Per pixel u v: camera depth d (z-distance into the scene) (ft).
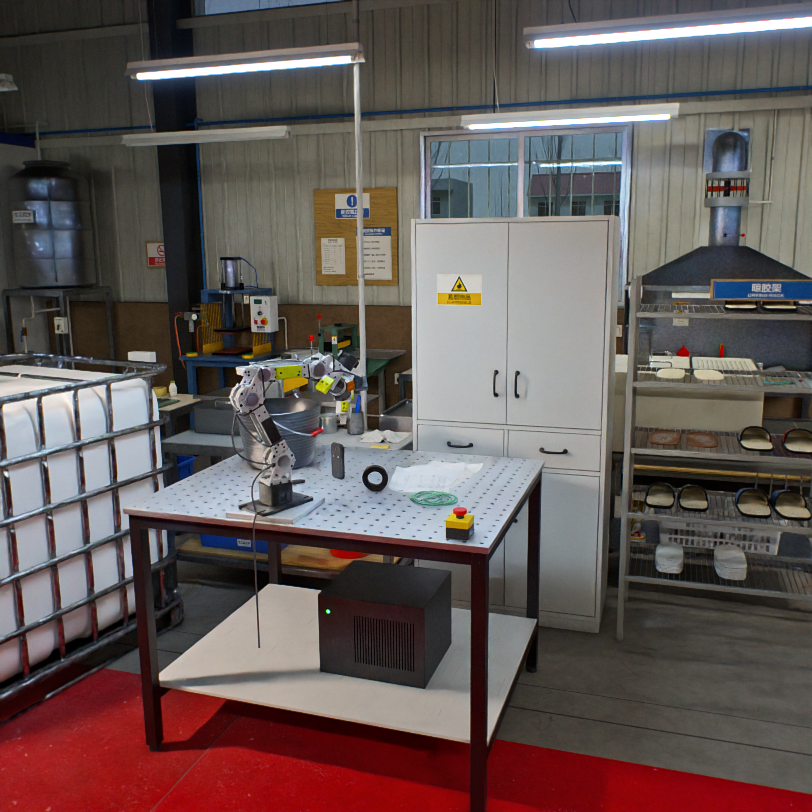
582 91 19.612
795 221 18.736
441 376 11.817
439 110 20.527
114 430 10.930
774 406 19.162
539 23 19.626
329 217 22.079
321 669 9.346
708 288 17.762
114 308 24.195
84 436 10.499
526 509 11.794
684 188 19.319
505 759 8.979
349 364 8.658
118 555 11.128
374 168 21.468
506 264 11.240
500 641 10.030
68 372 11.822
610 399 11.696
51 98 24.074
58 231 22.000
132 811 8.209
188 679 9.221
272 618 10.706
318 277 22.492
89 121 23.829
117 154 23.747
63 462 10.246
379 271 21.923
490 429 11.740
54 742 9.364
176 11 22.086
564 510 11.625
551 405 11.407
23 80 24.251
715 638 11.672
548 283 11.115
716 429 12.279
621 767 8.824
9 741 9.391
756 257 17.637
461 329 11.600
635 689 10.364
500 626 10.422
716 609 12.589
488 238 11.250
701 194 19.220
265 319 21.077
